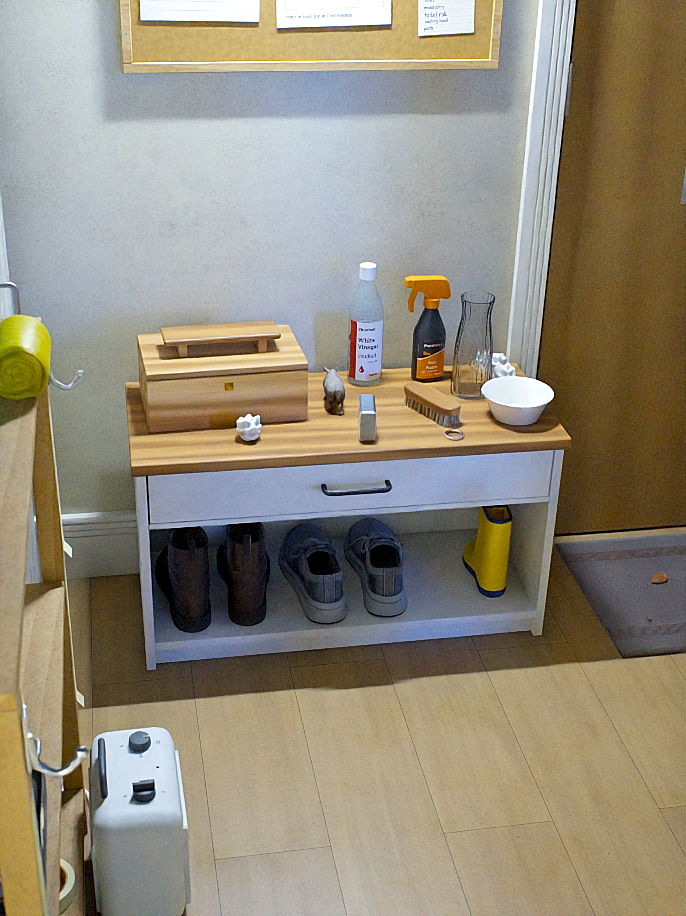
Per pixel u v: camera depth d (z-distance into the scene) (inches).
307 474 92.74
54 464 70.77
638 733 93.47
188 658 99.55
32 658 67.54
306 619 100.60
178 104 92.87
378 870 81.25
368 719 94.06
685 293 107.57
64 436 103.62
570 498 115.32
